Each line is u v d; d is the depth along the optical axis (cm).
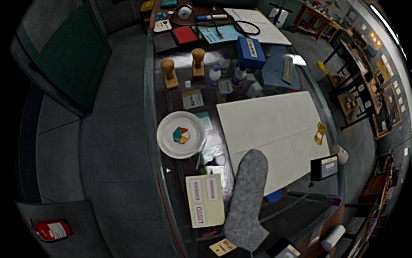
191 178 26.1
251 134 30.3
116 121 125.3
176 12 48.3
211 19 46.6
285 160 28.4
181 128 29.0
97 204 90.3
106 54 147.3
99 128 120.8
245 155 28.1
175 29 40.6
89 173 101.6
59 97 75.7
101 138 117.2
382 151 101.9
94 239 58.6
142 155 115.9
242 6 53.9
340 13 143.6
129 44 168.0
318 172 24.0
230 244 20.5
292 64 39.3
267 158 28.5
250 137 30.0
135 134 122.3
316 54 199.9
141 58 156.9
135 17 174.8
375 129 146.3
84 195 90.5
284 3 147.7
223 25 45.1
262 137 30.2
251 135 30.2
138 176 108.6
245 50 34.7
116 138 119.1
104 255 52.8
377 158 119.9
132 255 71.8
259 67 36.4
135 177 107.9
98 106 129.7
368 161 118.8
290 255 15.0
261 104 33.2
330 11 156.9
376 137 139.7
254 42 36.6
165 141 27.8
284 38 45.0
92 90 125.8
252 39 37.2
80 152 108.0
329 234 16.5
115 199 96.8
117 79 143.9
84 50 97.7
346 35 162.4
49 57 45.0
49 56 44.5
